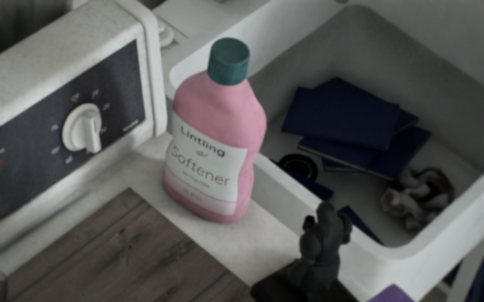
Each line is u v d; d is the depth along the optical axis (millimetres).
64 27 1650
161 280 1627
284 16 2148
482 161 2302
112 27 1660
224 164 1616
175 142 1654
